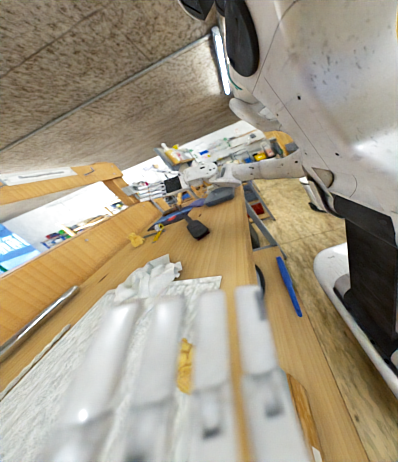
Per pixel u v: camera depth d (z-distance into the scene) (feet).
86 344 0.709
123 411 0.442
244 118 1.352
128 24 2.809
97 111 5.069
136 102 5.452
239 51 0.561
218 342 0.178
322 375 1.257
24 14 2.150
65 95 3.871
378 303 0.922
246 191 5.039
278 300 1.949
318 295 2.204
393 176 0.440
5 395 0.631
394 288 0.766
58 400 0.533
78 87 3.783
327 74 0.435
